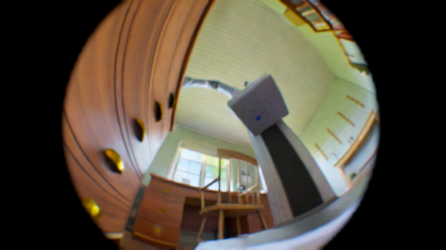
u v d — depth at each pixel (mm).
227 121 2817
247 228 776
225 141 3127
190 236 901
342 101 1598
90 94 59
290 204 256
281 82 2184
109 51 62
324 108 2272
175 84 427
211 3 236
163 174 1587
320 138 2252
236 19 1400
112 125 125
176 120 2771
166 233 495
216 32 1587
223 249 71
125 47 88
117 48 74
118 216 116
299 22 857
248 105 527
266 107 532
